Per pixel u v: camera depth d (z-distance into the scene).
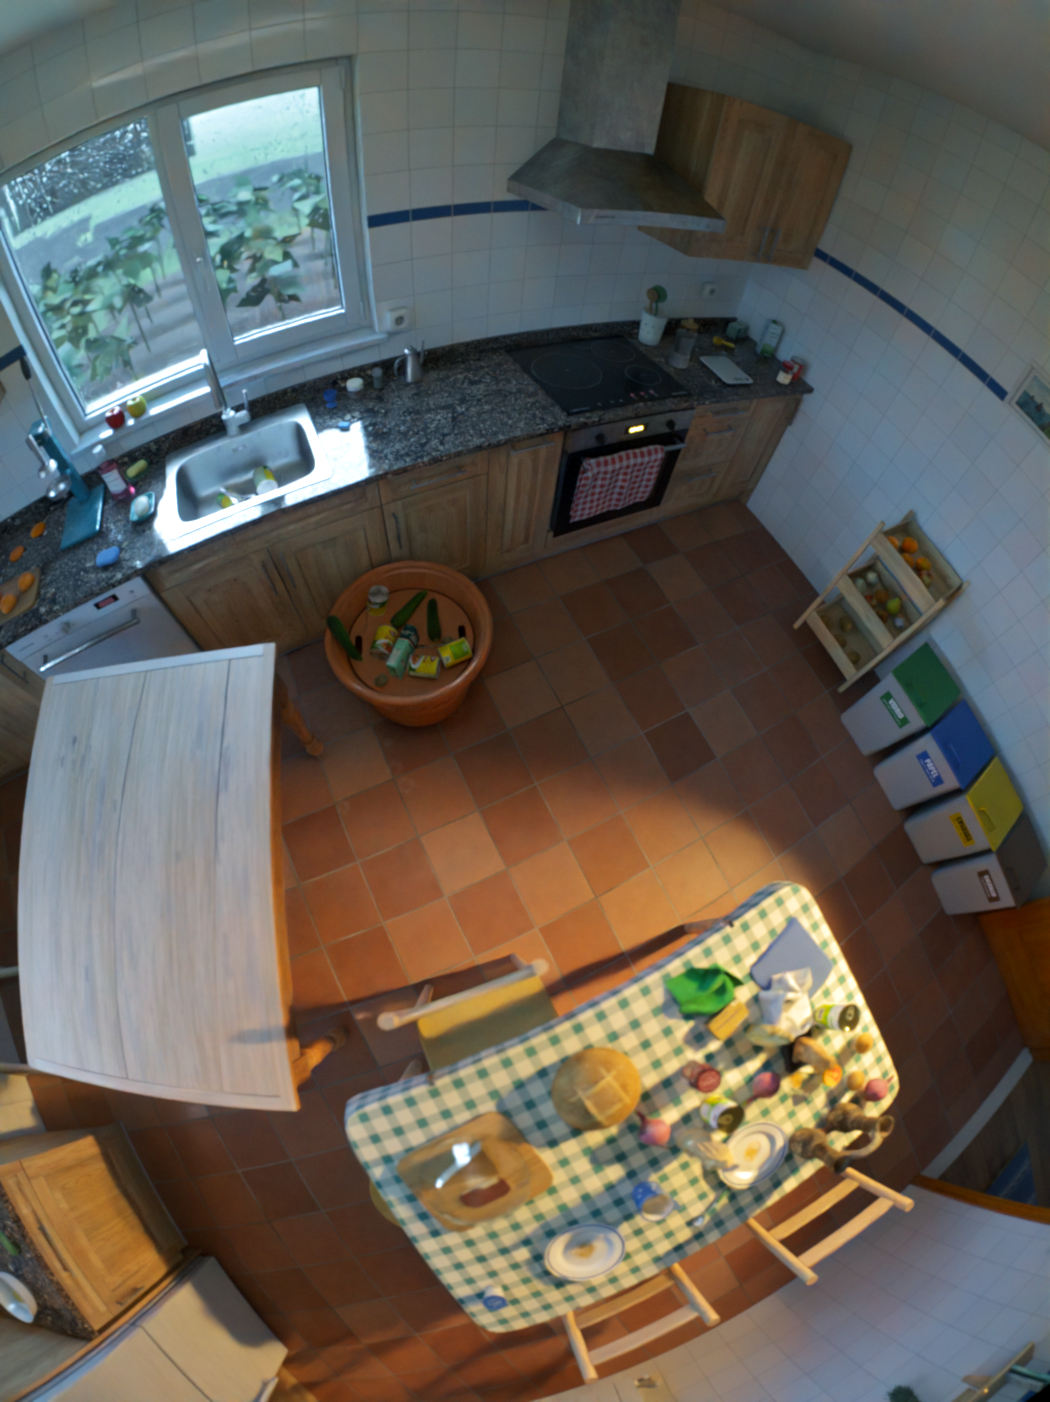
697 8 0.682
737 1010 1.037
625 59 0.796
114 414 1.382
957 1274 0.516
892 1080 0.945
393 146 1.059
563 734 2.174
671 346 2.068
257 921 1.090
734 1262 1.146
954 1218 0.818
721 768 2.141
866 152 1.052
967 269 1.046
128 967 0.993
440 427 1.671
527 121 1.100
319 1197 1.277
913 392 1.583
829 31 0.520
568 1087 0.925
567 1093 0.917
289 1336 0.869
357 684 1.737
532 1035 1.054
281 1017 0.995
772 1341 0.722
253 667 1.381
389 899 1.843
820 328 1.837
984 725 1.825
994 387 1.226
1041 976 1.409
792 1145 0.859
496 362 1.885
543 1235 0.793
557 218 1.501
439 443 1.631
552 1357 0.915
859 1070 0.971
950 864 1.846
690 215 1.212
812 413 2.140
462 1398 0.748
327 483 1.529
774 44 0.806
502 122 1.084
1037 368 1.005
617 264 1.774
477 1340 0.966
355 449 1.606
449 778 2.066
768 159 1.144
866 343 1.666
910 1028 1.607
